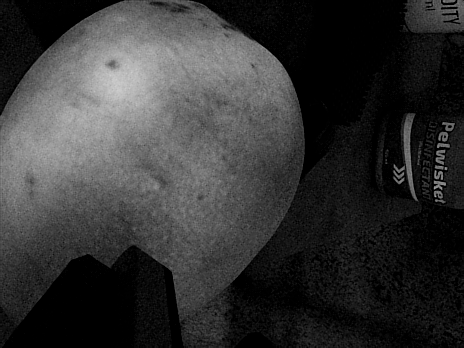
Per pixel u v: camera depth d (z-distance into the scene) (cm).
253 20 32.7
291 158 18.8
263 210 18.1
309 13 36.8
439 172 43.0
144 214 15.6
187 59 16.5
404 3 43.0
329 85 36.9
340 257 111.8
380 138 46.3
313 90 36.8
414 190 45.2
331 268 113.2
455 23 41.5
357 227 47.3
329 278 113.8
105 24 17.5
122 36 16.9
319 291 114.5
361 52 38.8
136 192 15.4
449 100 102.9
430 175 43.6
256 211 17.7
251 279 118.9
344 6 37.8
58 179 15.4
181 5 19.0
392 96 48.3
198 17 18.4
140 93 15.7
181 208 15.9
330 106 36.6
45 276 16.0
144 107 15.6
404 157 44.9
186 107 15.9
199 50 16.9
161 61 16.2
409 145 44.4
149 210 15.6
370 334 112.3
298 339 117.5
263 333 120.2
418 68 51.5
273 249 38.2
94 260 7.0
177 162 15.7
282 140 18.1
